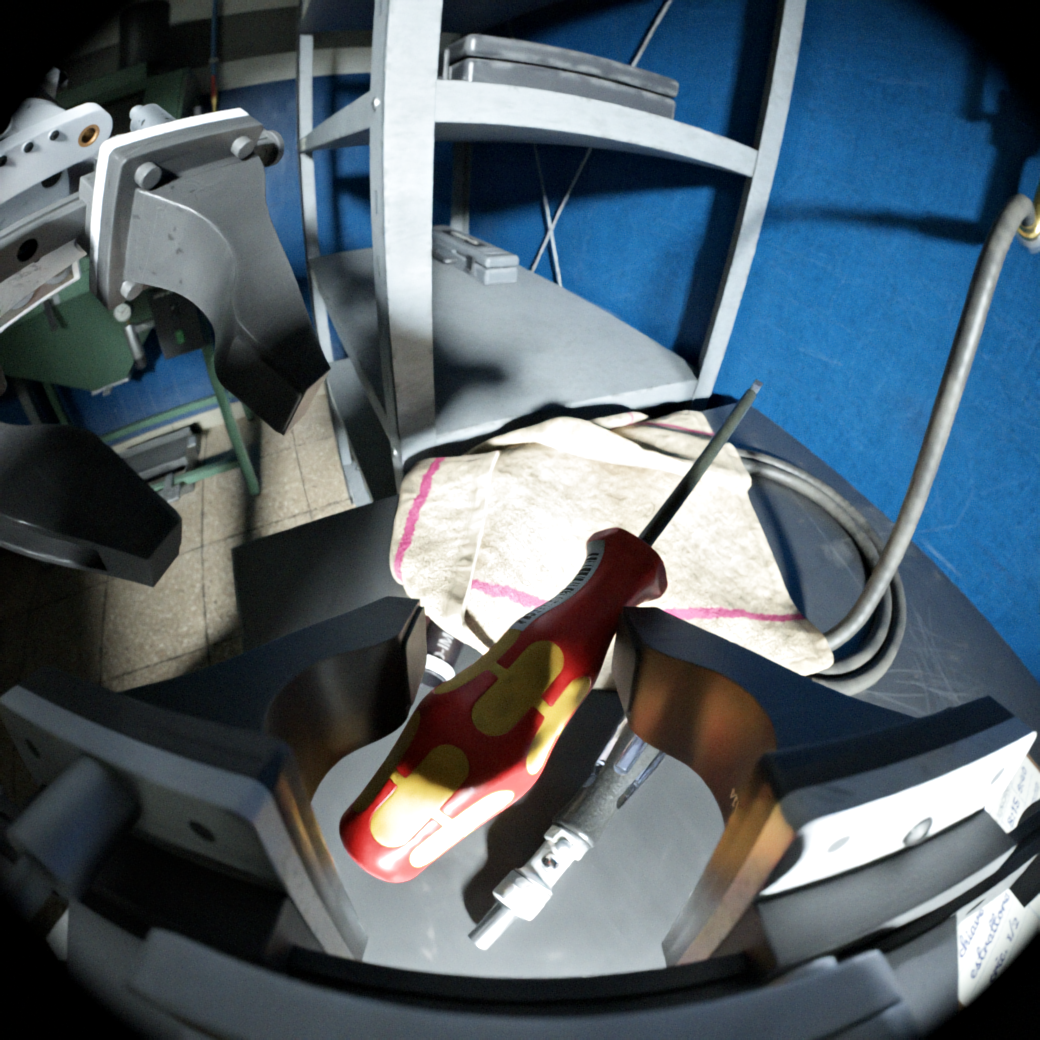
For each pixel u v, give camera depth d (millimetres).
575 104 254
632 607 103
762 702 61
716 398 600
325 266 849
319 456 1619
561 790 211
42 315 662
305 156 739
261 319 74
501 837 191
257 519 1366
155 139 51
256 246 76
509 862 181
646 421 459
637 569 106
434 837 73
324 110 1120
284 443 1662
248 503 1413
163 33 510
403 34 169
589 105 258
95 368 952
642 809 204
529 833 193
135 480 51
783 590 313
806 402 474
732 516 367
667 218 549
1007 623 293
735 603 290
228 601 1133
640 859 185
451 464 361
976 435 298
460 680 91
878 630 278
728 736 69
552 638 93
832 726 53
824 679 246
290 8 752
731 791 64
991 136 161
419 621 97
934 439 181
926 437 187
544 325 632
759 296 478
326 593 284
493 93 227
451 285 749
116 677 887
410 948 144
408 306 313
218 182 71
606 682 255
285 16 769
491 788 77
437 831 73
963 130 181
